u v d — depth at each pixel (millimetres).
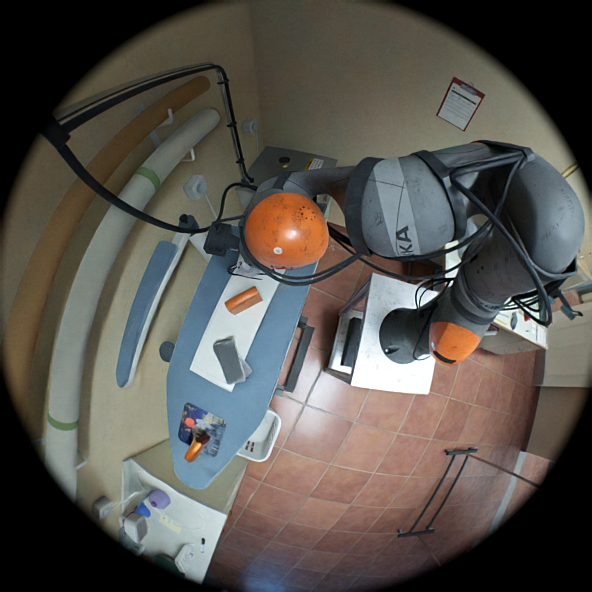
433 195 180
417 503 1094
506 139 432
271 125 986
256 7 260
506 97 277
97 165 231
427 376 778
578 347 813
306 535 1020
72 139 166
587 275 475
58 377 226
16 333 128
